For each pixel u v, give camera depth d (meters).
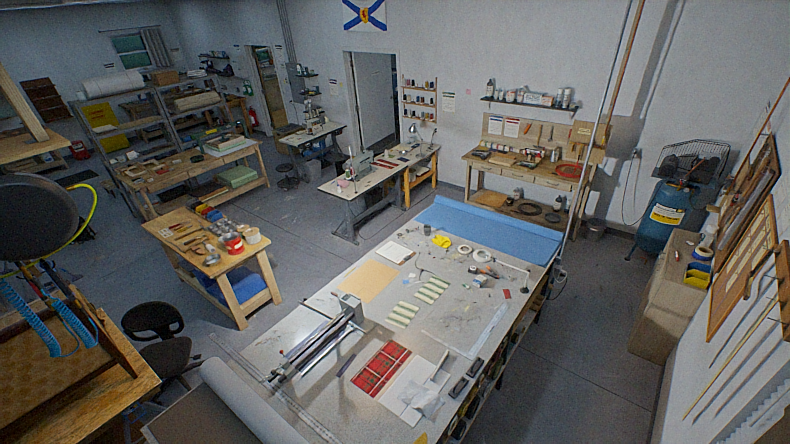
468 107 5.109
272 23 6.735
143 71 8.754
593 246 4.556
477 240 3.312
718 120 3.528
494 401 2.958
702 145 3.700
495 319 2.530
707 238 2.918
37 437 2.186
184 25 8.643
